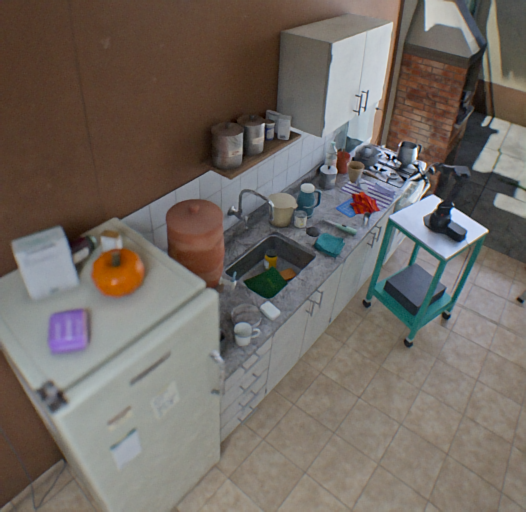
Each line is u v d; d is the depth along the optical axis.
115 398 1.070
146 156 1.729
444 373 2.452
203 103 1.879
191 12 1.641
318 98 2.117
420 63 3.547
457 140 4.031
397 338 2.732
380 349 2.662
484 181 4.464
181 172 1.927
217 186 2.160
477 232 2.409
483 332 2.706
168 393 1.280
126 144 1.628
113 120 1.541
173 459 1.519
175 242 1.722
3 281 1.302
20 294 1.257
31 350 1.077
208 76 1.843
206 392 1.498
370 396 2.358
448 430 2.119
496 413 2.178
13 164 1.294
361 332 2.800
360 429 2.174
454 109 3.469
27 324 1.156
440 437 2.088
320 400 2.359
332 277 2.361
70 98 1.375
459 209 4.022
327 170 2.828
